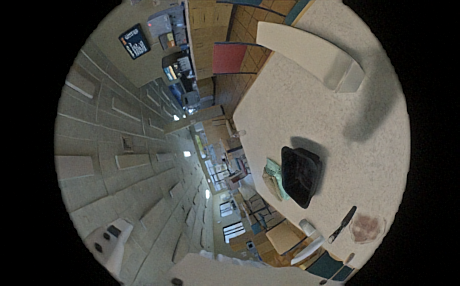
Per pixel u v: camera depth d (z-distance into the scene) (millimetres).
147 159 2476
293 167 340
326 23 57
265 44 129
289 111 304
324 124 196
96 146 838
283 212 533
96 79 650
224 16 1057
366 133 92
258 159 702
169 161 4236
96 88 728
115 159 1311
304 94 224
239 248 3790
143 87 3009
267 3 490
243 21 1064
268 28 101
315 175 198
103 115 1064
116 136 1468
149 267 635
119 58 1097
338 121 155
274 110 377
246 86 2073
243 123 758
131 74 1887
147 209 1751
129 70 1704
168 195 3060
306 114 243
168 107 6118
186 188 5062
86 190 388
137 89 2555
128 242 692
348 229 113
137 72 1986
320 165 216
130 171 1706
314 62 76
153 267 714
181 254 1719
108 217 614
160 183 2882
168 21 858
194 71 2517
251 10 760
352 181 134
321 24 69
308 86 201
